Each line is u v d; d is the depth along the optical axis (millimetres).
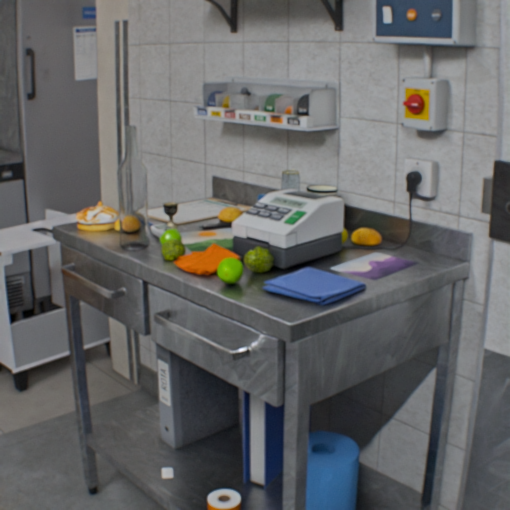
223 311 1459
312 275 1545
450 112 1656
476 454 1662
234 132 2267
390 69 1763
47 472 2387
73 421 2745
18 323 2898
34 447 2542
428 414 1879
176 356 2063
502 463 1606
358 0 1791
